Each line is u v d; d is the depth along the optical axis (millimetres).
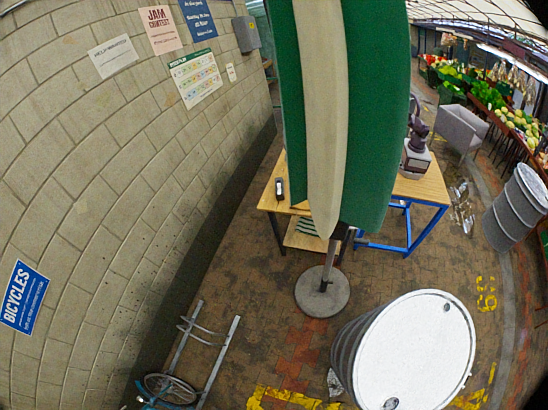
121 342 873
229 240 2023
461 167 1807
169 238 1347
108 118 768
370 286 1374
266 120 2727
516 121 857
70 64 441
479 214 1325
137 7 597
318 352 1145
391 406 320
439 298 533
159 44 889
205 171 1656
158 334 1212
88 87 592
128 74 785
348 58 195
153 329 1172
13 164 319
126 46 688
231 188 2094
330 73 196
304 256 1718
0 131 212
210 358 1255
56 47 317
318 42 176
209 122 1586
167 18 837
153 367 1103
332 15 139
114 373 737
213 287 1707
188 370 1188
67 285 601
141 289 1100
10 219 322
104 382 627
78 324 611
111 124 793
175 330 1411
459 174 1752
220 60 1517
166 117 1151
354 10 137
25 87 265
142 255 1116
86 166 706
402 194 941
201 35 1193
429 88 3748
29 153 393
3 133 231
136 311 1045
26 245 401
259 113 2477
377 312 643
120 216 946
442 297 529
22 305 306
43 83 350
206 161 1652
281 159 1421
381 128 251
